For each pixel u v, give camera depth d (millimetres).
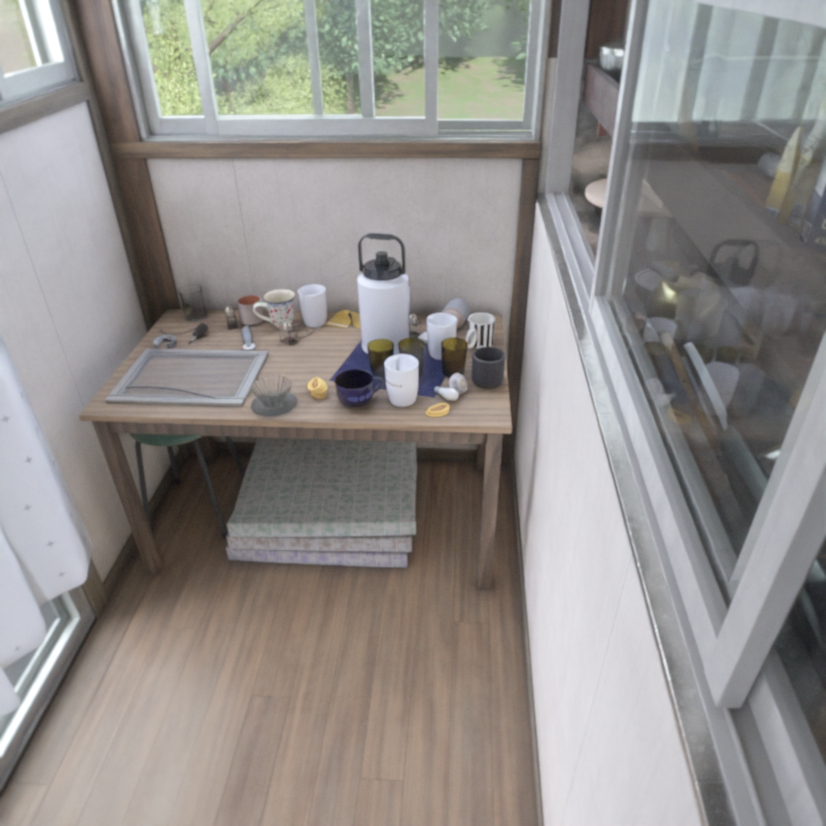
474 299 2284
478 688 1862
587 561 1121
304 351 2098
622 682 864
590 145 1968
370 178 2069
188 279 2309
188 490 2570
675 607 748
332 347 2117
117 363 2169
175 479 2585
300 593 2149
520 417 2406
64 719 1791
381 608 2097
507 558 2264
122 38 1880
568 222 1818
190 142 2024
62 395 1867
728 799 579
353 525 2149
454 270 2227
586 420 1167
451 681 1882
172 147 2034
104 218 2059
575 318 1353
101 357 2069
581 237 1701
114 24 1851
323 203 2124
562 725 1312
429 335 2008
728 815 568
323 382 1888
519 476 2381
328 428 1824
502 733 1752
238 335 2192
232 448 2453
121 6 1856
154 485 2464
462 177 2049
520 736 1744
